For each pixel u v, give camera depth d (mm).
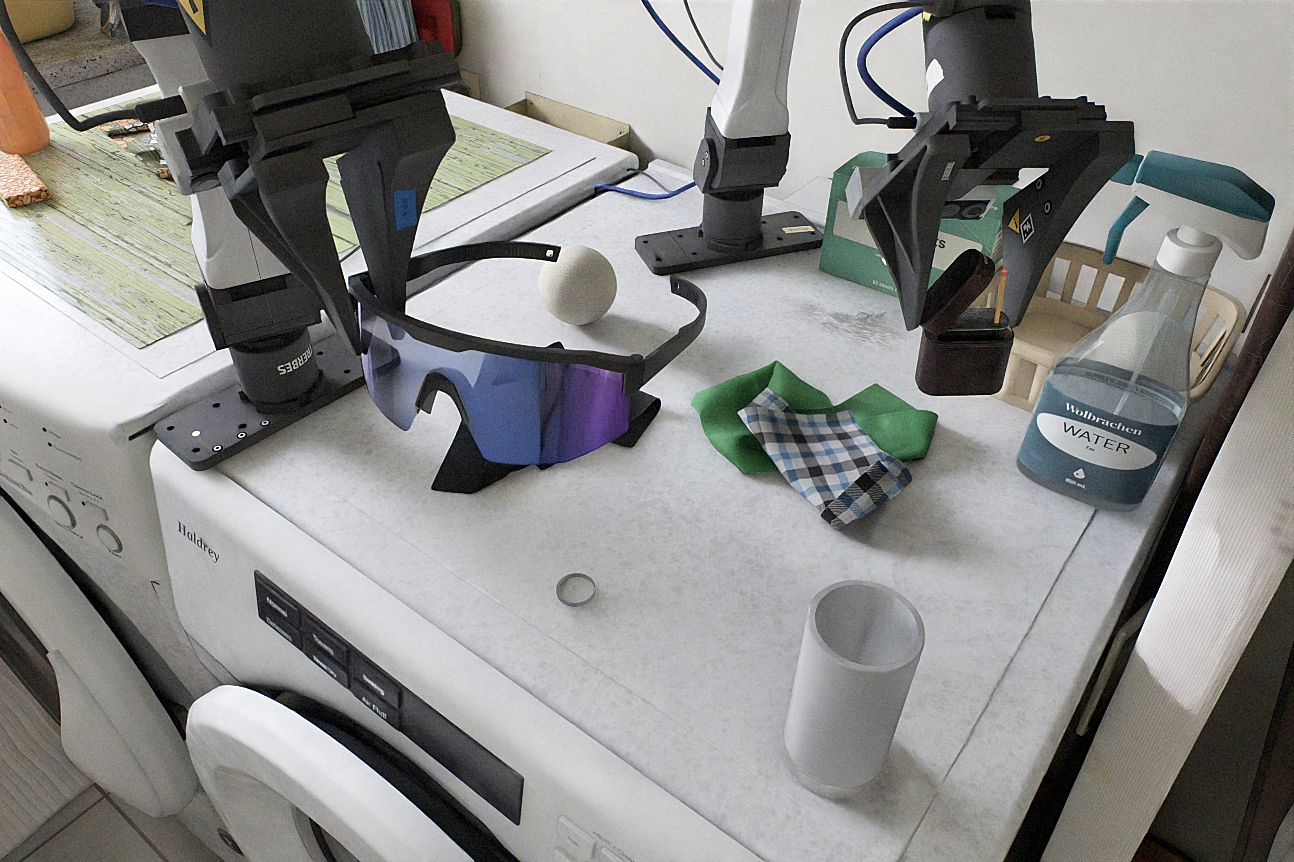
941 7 495
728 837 517
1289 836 742
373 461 746
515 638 618
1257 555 528
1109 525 709
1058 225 511
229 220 633
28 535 943
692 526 698
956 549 686
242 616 745
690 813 527
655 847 522
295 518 700
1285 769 792
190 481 730
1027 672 606
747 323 908
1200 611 573
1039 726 575
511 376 350
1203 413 816
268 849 961
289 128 292
